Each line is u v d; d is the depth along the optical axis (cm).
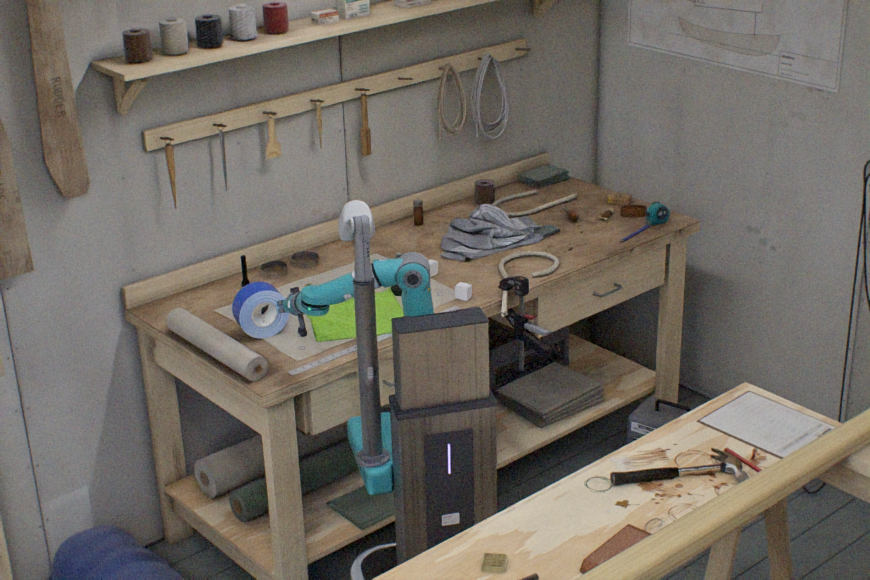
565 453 478.5
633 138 502.9
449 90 458.7
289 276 416.6
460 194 474.6
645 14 480.0
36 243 372.9
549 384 466.7
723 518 264.9
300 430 367.0
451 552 291.9
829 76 428.1
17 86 355.1
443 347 318.0
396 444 327.9
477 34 459.4
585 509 305.8
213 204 408.4
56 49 352.5
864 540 425.9
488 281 409.3
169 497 426.7
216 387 378.1
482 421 327.5
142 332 400.7
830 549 422.0
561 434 448.3
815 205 447.5
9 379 380.4
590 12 493.6
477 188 466.8
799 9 429.4
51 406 392.3
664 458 325.0
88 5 361.5
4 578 395.0
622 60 495.6
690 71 472.1
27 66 355.3
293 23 402.7
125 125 380.1
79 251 382.7
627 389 474.2
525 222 451.2
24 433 389.0
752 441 330.5
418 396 321.8
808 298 461.2
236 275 418.3
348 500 410.2
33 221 370.3
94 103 371.6
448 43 451.8
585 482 316.1
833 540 426.3
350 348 369.7
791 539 427.4
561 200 468.8
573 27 490.0
